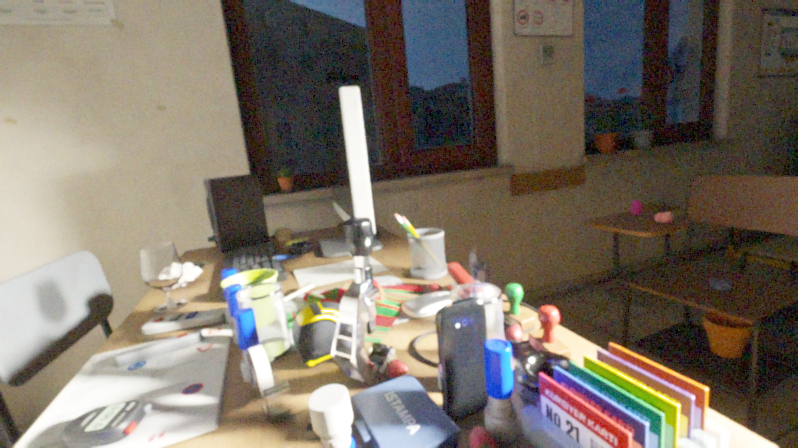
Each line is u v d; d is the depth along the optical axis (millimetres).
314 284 861
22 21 1374
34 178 1449
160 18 1522
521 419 390
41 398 1552
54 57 1422
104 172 1524
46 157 1453
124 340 666
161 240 1629
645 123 2523
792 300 1176
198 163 1639
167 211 1622
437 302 651
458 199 2121
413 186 1998
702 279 1395
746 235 3127
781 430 1243
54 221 1488
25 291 839
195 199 1654
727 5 2736
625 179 2560
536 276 2397
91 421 420
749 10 2775
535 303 2361
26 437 431
